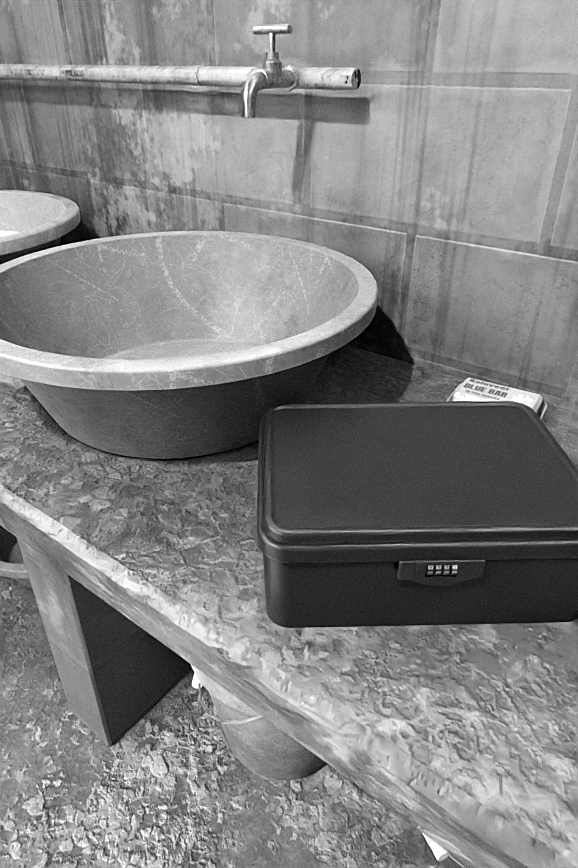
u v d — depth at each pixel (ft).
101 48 3.831
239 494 2.277
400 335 3.371
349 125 3.040
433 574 1.616
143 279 3.369
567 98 2.431
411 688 1.578
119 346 3.330
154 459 2.476
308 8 2.919
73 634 3.045
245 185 3.591
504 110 2.587
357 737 1.489
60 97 4.254
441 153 2.822
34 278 2.976
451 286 3.067
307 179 3.317
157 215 4.155
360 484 1.753
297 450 1.904
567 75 2.399
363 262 3.321
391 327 3.385
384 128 2.937
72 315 3.139
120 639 3.249
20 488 2.311
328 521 1.614
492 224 2.816
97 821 3.170
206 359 1.982
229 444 2.473
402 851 3.050
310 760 3.229
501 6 2.437
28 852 3.047
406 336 3.350
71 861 3.012
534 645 1.693
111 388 1.953
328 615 1.716
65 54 4.048
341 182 3.199
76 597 2.883
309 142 3.215
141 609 1.921
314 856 3.030
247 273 3.367
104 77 3.621
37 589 3.095
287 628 1.744
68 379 1.958
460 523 1.606
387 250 3.201
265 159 3.429
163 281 3.403
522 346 2.972
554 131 2.507
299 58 3.053
